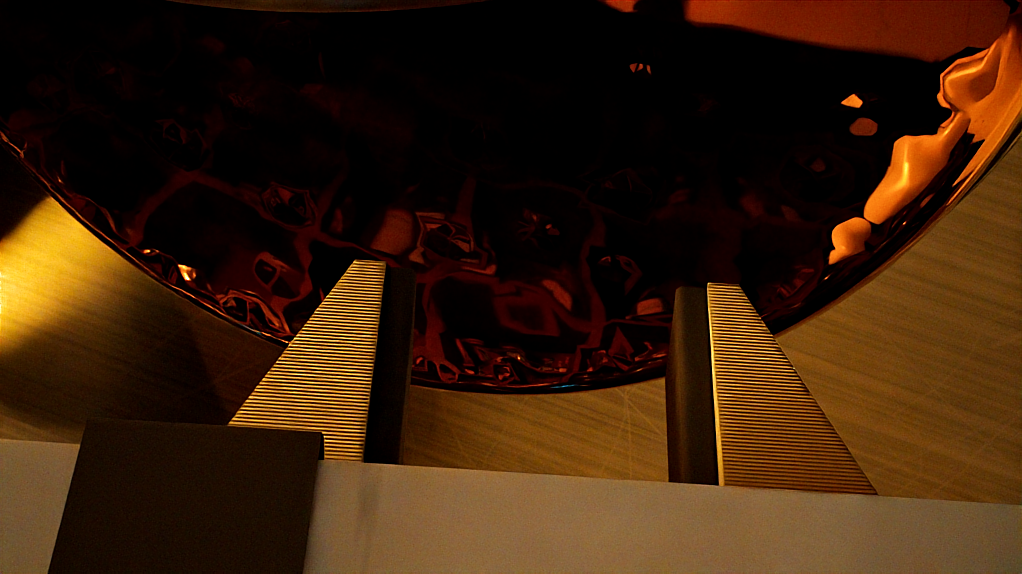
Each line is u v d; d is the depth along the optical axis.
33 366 0.418
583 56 0.197
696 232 0.204
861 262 0.205
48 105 0.221
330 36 0.203
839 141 0.198
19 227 0.407
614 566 0.104
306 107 0.208
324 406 0.151
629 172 0.202
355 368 0.155
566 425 0.387
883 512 0.108
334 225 0.214
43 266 0.408
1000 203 0.348
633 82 0.198
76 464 0.106
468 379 0.221
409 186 0.209
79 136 0.221
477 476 0.108
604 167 0.203
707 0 0.193
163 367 0.409
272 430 0.109
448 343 0.219
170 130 0.215
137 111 0.216
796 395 0.155
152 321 0.406
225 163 0.215
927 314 0.359
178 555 0.102
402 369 0.157
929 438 0.367
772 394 0.155
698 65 0.196
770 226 0.203
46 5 0.215
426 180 0.208
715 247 0.205
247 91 0.209
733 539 0.106
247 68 0.208
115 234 0.227
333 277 0.218
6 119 0.225
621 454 0.386
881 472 0.372
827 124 0.197
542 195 0.206
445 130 0.205
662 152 0.201
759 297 0.207
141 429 0.108
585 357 0.215
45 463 0.107
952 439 0.366
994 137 0.198
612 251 0.207
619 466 0.387
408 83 0.203
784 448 0.151
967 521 0.108
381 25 0.201
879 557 0.106
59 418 0.420
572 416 0.386
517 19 0.197
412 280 0.165
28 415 0.422
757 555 0.105
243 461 0.107
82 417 0.419
